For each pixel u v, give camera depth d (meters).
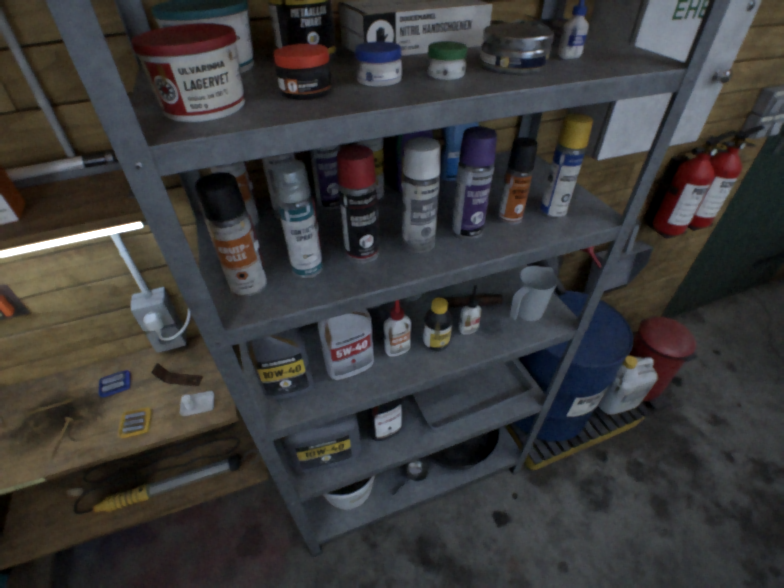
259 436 0.865
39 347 0.997
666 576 1.389
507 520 1.534
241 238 0.635
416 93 0.557
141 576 1.405
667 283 1.971
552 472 1.661
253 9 0.726
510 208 0.832
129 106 0.414
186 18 0.551
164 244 0.522
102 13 0.654
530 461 1.624
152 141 0.456
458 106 0.549
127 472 1.201
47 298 0.928
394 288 0.728
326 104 0.530
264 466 1.215
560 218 0.872
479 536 1.496
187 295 0.583
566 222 0.861
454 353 1.021
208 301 0.602
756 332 2.179
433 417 1.293
